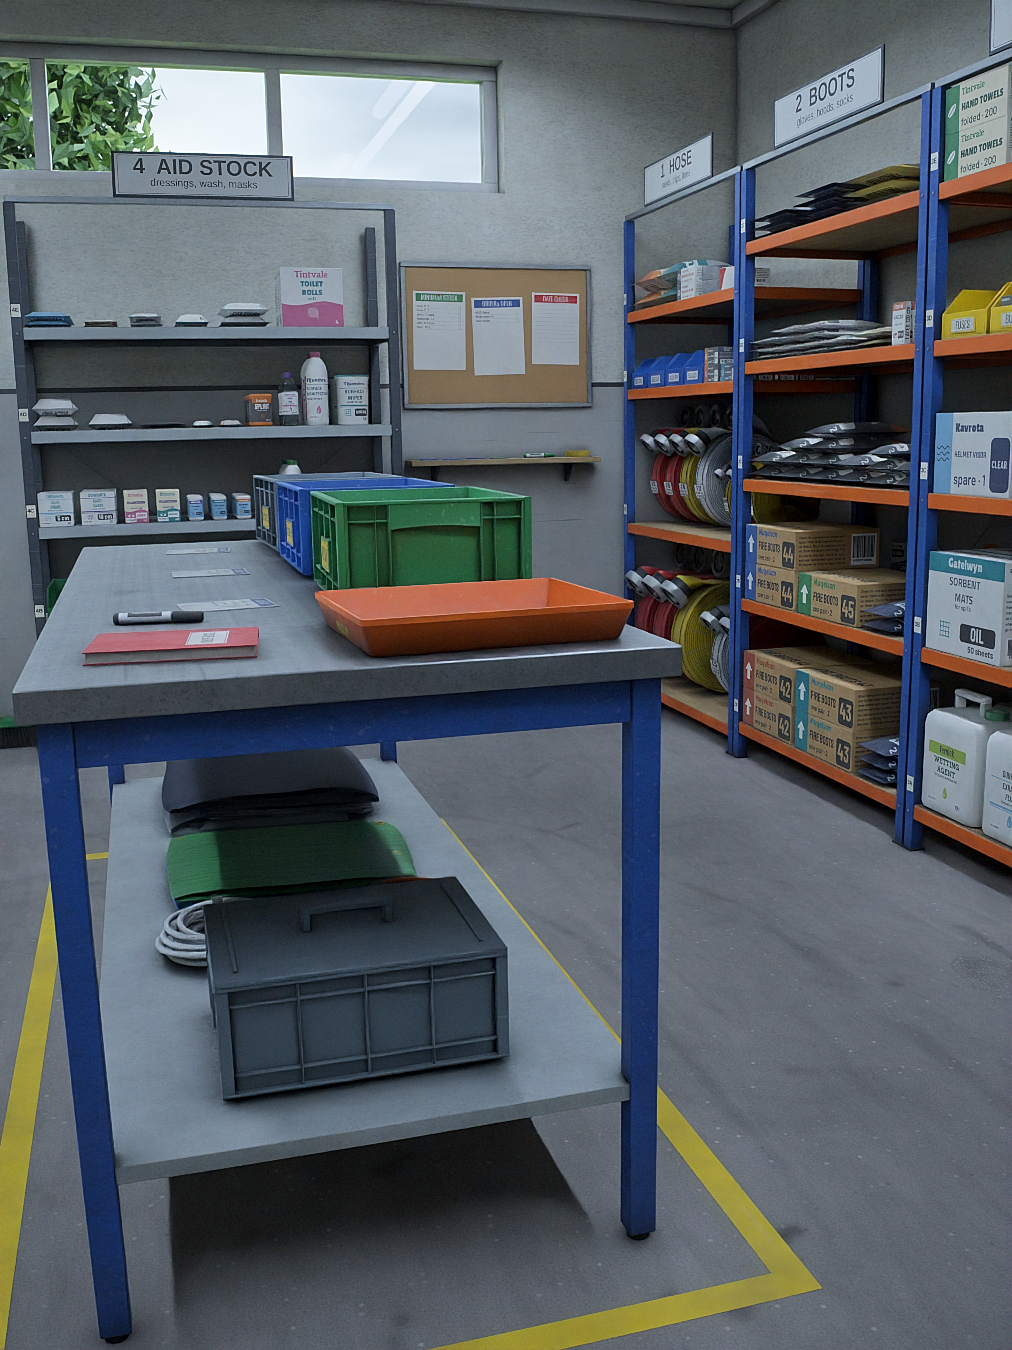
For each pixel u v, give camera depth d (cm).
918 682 327.4
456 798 392.2
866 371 422.4
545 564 519.4
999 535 370.2
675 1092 215.7
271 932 179.7
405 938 176.9
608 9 481.2
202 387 468.5
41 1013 248.4
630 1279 167.5
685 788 398.7
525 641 158.8
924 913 292.7
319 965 168.2
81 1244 176.0
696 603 477.3
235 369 470.9
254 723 147.1
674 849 341.2
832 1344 154.1
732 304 459.8
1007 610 295.0
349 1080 170.3
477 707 154.5
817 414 465.5
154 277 456.8
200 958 208.8
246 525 439.6
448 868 256.6
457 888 196.0
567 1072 173.9
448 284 486.5
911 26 390.9
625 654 156.3
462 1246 175.2
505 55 477.9
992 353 317.4
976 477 300.2
